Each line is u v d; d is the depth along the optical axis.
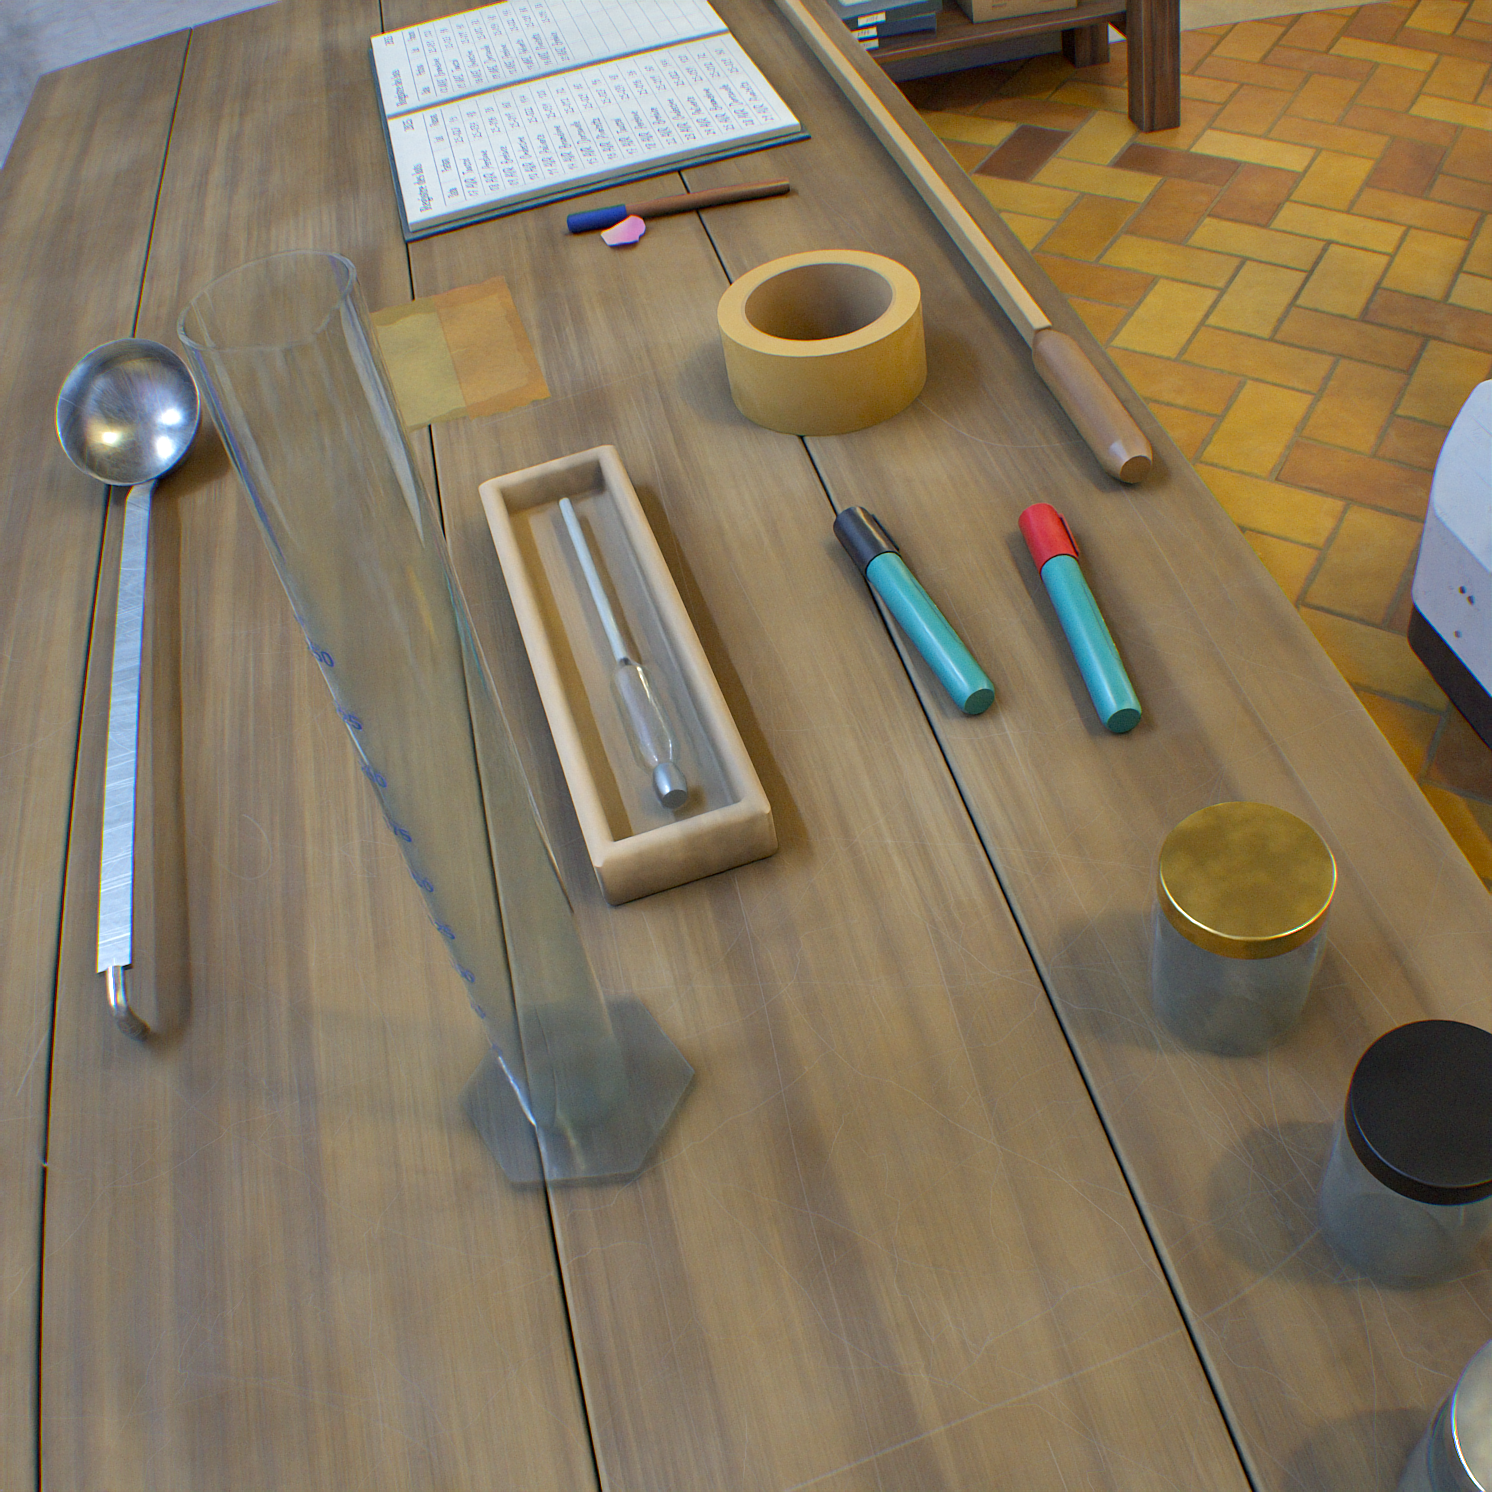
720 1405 0.474
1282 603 0.680
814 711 0.676
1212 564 0.703
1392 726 1.766
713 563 0.752
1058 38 3.116
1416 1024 0.454
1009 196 2.722
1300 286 2.414
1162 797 0.616
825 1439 0.462
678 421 0.838
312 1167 0.555
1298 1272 0.474
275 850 0.666
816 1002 0.575
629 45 1.183
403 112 1.162
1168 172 2.718
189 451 0.869
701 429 0.829
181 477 0.877
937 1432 0.458
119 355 0.870
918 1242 0.504
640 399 0.857
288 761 0.702
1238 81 2.951
